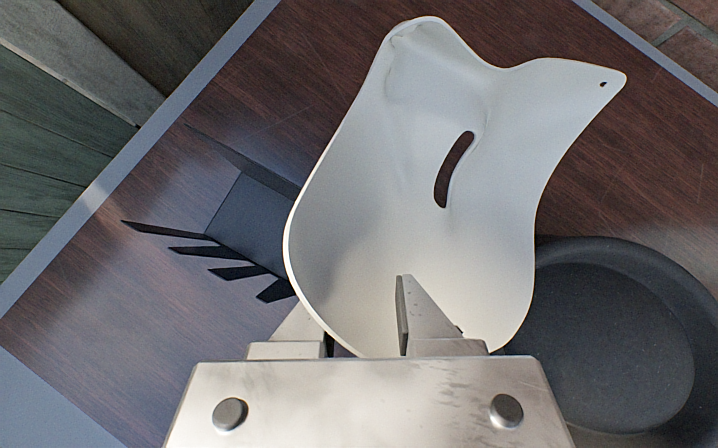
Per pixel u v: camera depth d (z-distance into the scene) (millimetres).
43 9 570
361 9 453
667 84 463
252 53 440
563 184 442
